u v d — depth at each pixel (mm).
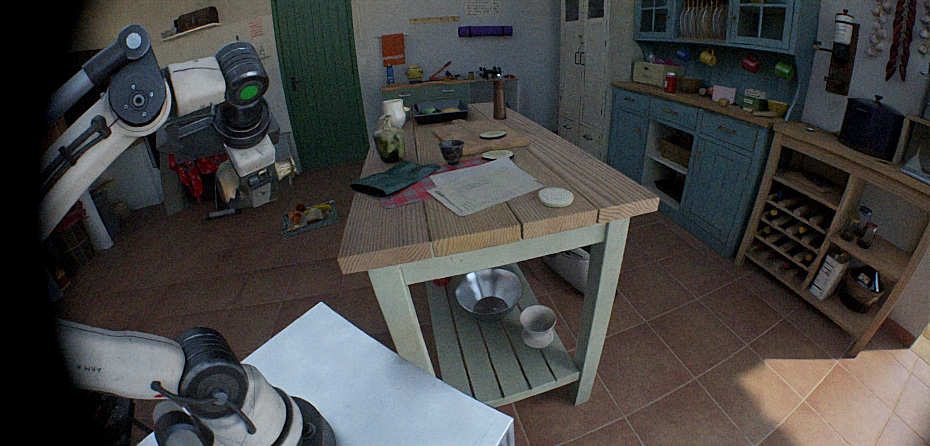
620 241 715
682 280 1635
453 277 1358
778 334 1218
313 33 2709
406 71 3086
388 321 591
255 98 247
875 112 877
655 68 2291
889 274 857
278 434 270
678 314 1415
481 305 1201
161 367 171
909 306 943
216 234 2031
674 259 1807
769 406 915
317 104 3039
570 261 1494
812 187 1266
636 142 2467
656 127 2345
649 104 2225
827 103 1316
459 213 569
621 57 2528
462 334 1078
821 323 1220
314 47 2776
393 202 612
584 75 2897
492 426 407
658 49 2521
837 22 1058
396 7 2903
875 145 912
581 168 770
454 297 1247
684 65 2293
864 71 1063
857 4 982
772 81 1613
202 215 2321
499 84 1201
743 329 1281
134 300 1247
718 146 1710
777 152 1364
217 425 214
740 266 1704
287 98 2871
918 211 903
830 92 1283
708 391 1030
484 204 602
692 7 1861
